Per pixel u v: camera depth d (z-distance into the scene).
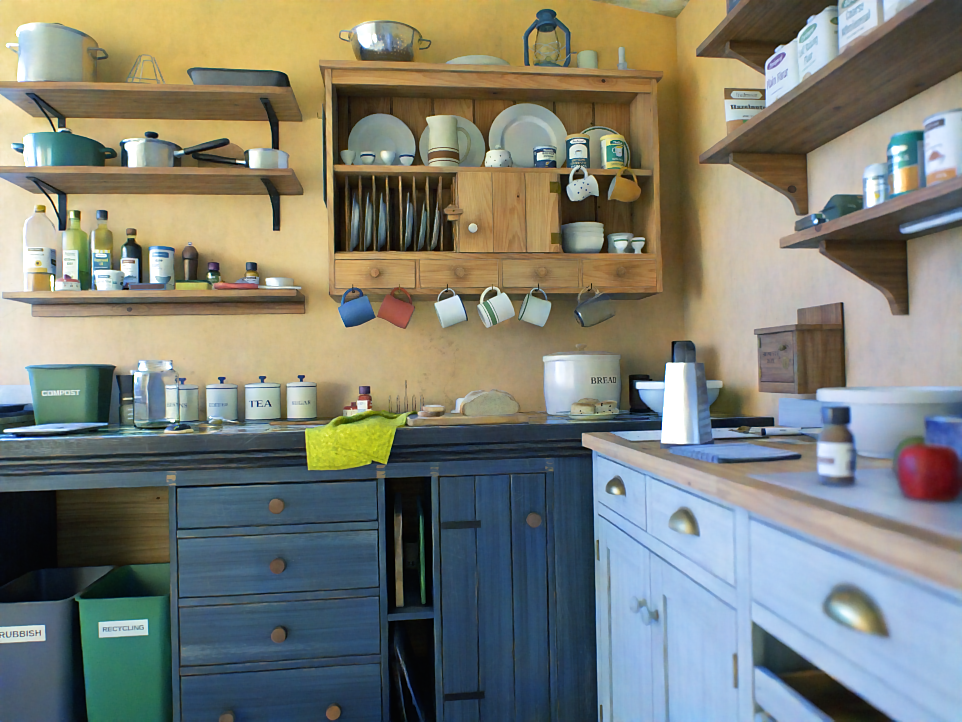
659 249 2.288
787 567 0.900
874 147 1.508
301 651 1.790
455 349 2.434
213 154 2.322
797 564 0.877
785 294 1.871
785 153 1.749
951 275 1.304
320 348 2.378
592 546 1.887
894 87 1.339
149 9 2.327
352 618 1.807
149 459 1.735
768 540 0.946
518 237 2.229
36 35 2.065
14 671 1.762
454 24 2.452
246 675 1.772
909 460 0.822
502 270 2.224
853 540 0.728
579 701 1.876
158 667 1.806
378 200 2.396
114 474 1.739
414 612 1.831
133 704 1.800
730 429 1.762
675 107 2.547
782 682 0.939
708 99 2.304
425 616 1.833
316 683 1.793
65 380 2.062
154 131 2.322
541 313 2.176
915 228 1.218
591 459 1.890
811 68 1.507
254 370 2.350
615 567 1.656
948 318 1.314
